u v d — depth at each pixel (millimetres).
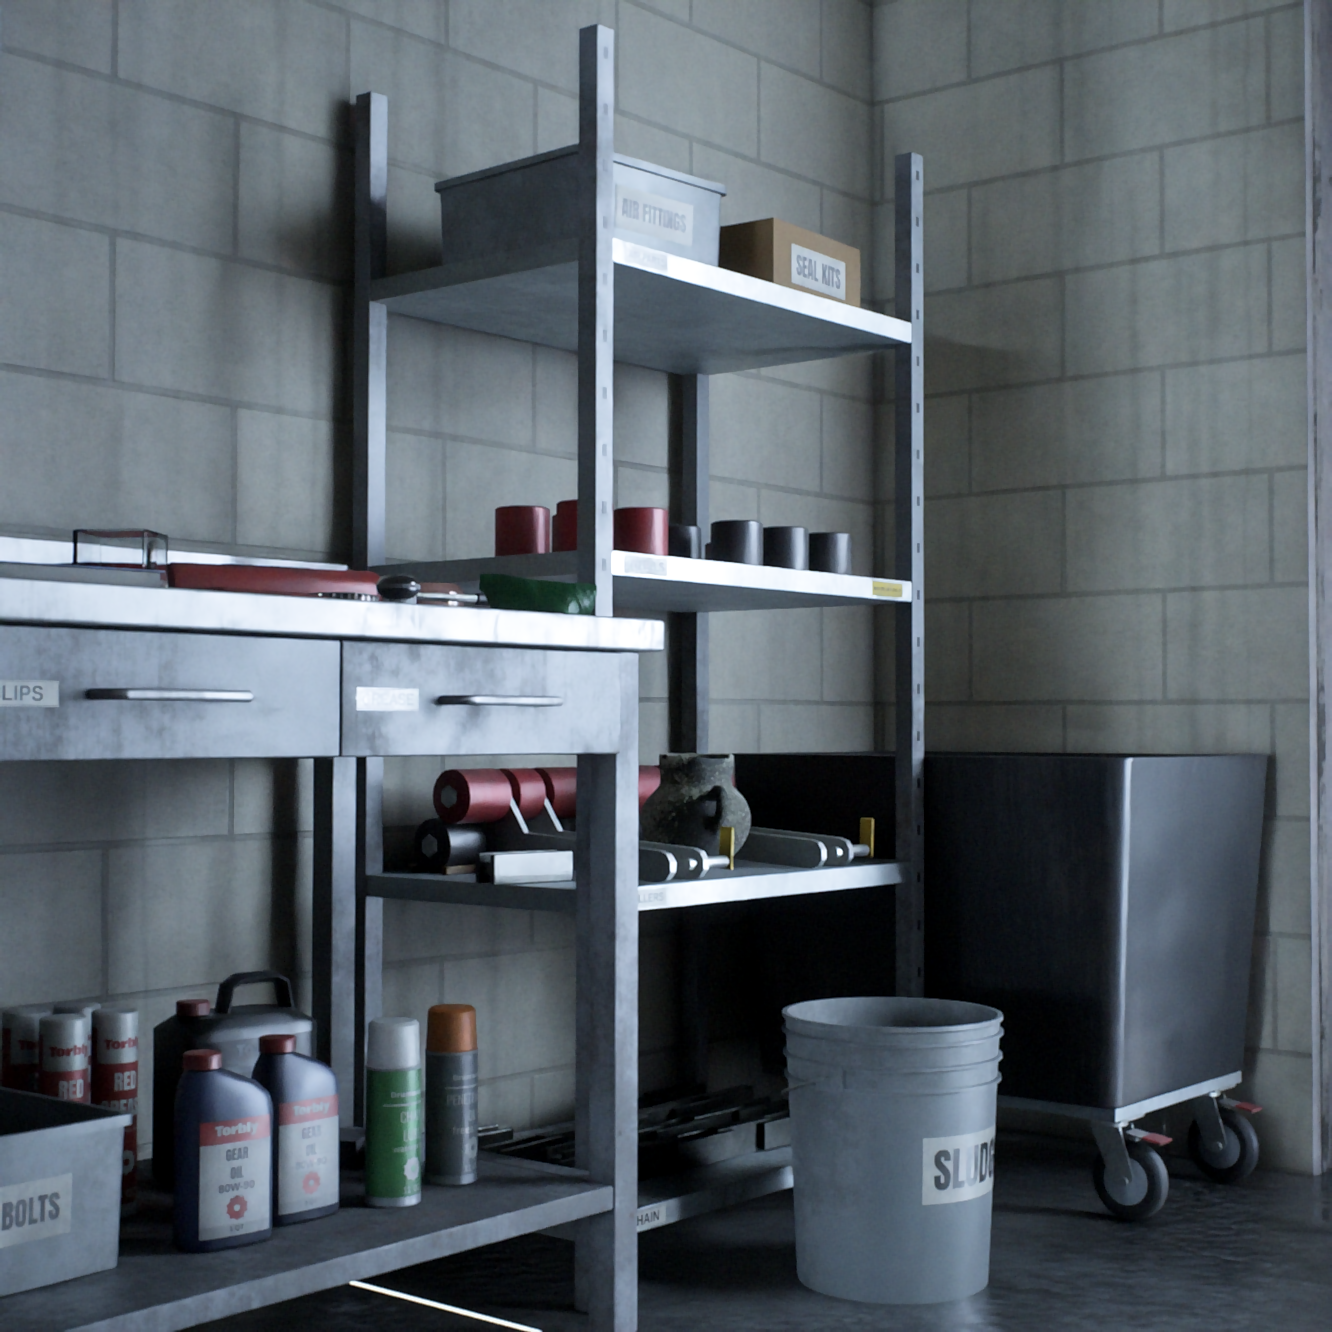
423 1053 3061
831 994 3385
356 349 2947
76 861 2596
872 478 4037
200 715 1986
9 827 2522
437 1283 2750
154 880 2688
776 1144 3055
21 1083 2287
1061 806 3092
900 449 3246
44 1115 2178
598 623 2426
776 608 3411
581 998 2631
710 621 3624
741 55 3726
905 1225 2652
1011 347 3844
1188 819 3206
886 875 3155
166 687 1955
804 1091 2725
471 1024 2486
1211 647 3568
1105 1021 3061
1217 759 3279
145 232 2696
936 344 3952
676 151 3573
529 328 3128
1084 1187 3333
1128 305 3689
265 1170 2192
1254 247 3535
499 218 2839
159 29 2720
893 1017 2939
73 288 2608
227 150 2804
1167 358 3636
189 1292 1996
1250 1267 2840
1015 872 3149
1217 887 3302
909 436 3235
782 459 3802
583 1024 2628
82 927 2601
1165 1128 3601
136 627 1936
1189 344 3610
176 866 2716
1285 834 3473
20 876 2533
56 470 2584
